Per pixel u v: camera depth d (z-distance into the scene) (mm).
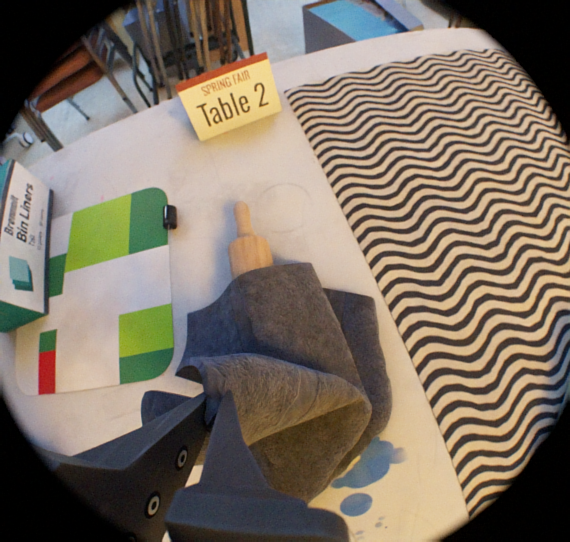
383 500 198
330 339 229
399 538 185
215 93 323
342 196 299
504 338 228
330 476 199
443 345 234
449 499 190
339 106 349
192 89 313
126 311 283
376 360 222
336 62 385
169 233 312
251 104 344
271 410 135
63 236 332
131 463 61
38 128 1078
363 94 352
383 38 398
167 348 264
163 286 288
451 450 204
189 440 90
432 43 384
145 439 72
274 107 354
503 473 189
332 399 169
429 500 193
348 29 1158
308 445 193
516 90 332
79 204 349
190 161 347
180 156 353
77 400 256
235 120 352
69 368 268
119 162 366
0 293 233
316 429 197
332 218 292
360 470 209
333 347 228
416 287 255
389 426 218
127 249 310
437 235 270
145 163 357
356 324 238
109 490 52
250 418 125
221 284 282
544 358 216
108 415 248
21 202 295
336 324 235
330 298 257
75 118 1638
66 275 310
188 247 302
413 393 225
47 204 345
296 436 196
